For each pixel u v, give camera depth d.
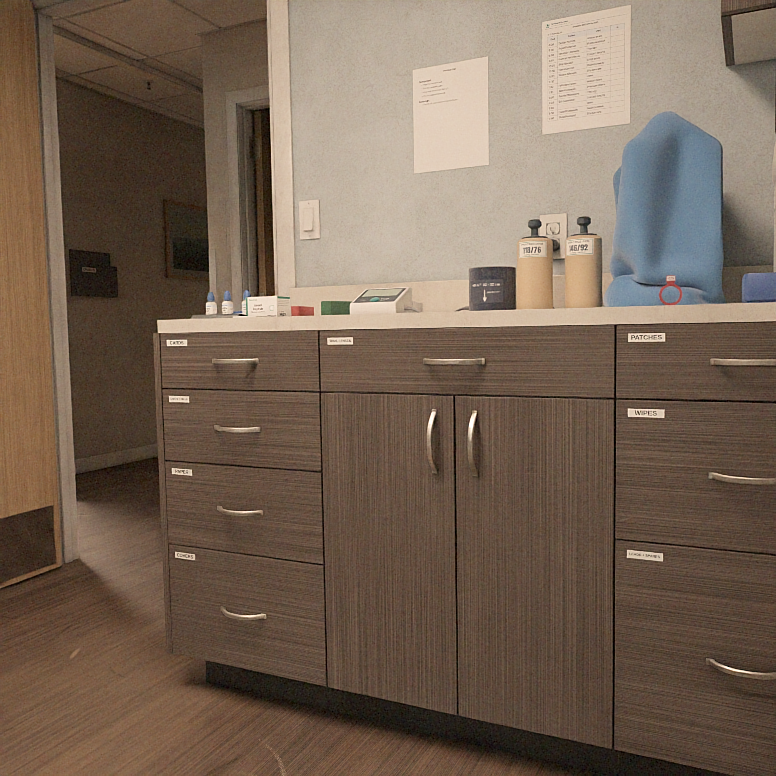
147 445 5.318
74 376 4.739
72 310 4.717
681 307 1.259
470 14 1.987
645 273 1.535
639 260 1.539
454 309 2.046
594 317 1.321
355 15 2.131
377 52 2.110
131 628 2.231
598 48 1.853
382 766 1.501
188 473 1.746
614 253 1.610
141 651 2.067
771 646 1.238
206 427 1.713
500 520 1.425
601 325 1.318
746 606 1.250
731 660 1.266
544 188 1.938
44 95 2.755
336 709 1.715
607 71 1.848
